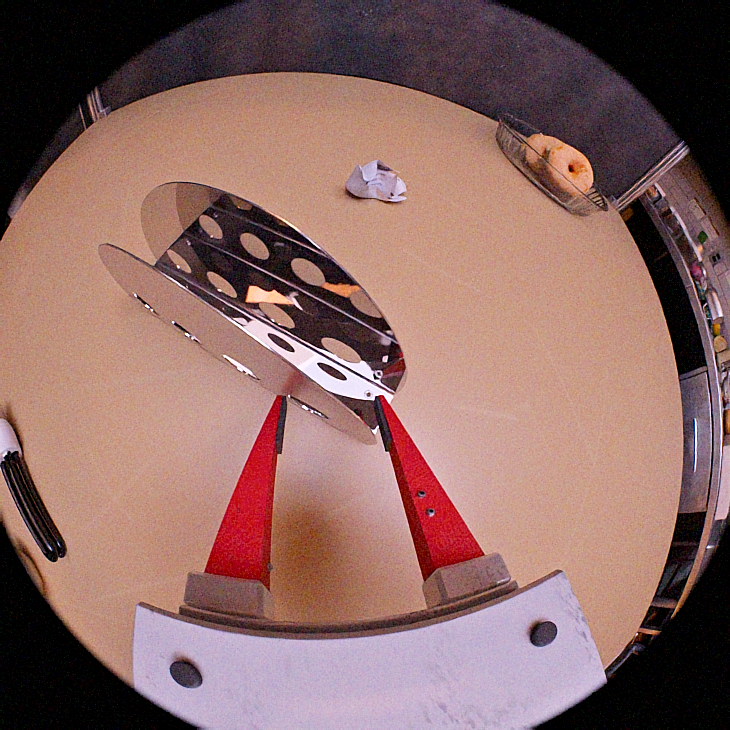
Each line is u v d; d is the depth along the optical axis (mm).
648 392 266
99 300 138
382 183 207
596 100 200
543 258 251
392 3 122
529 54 172
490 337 200
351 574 138
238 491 79
